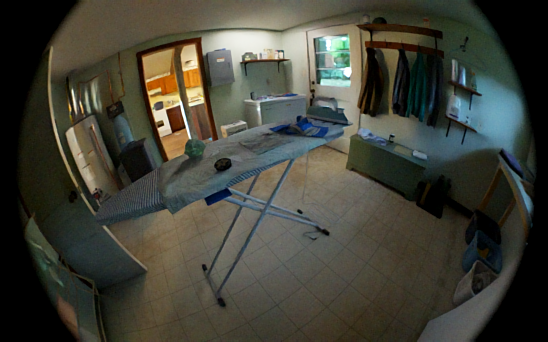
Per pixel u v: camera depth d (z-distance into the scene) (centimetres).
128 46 101.5
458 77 64.6
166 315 65.4
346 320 64.5
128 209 37.5
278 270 103.6
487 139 55.4
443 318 24.7
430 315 40.5
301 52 220.1
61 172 32.4
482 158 66.3
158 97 431.9
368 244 110.3
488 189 57.1
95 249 57.9
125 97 137.0
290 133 73.5
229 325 67.9
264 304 81.8
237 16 139.8
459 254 65.6
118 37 67.7
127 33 72.6
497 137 41.0
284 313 75.6
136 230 133.4
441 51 66.1
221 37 180.1
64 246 32.7
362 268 94.2
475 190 79.8
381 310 62.8
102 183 117.0
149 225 141.6
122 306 56.4
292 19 168.2
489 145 54.2
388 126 165.5
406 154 136.1
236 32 187.9
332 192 170.3
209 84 206.8
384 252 100.3
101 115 120.2
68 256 34.1
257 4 113.3
